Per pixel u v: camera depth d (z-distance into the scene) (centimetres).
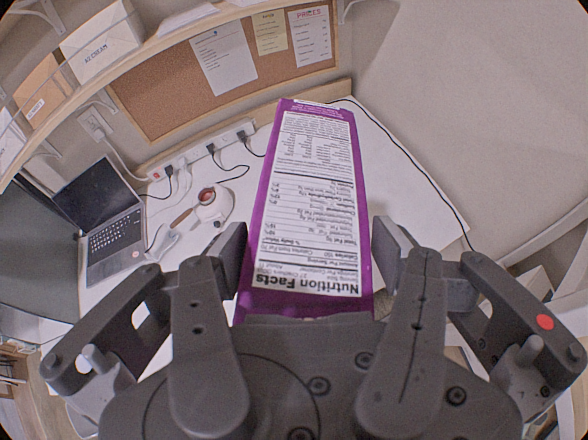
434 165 59.0
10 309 38.5
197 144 67.8
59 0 14.9
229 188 66.1
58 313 43.3
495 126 33.9
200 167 71.6
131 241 60.8
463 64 33.1
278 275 10.1
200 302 5.0
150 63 43.7
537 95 21.1
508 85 26.0
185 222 63.0
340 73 72.8
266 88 66.2
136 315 52.1
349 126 16.3
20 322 41.4
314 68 66.6
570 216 20.6
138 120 54.9
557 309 8.6
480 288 5.5
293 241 11.0
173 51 44.3
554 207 26.1
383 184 60.6
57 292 46.4
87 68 26.2
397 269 8.3
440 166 56.7
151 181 72.6
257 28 48.6
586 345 5.6
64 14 19.0
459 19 26.5
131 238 61.3
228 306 51.3
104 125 49.8
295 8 46.8
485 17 21.2
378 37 51.0
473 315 6.4
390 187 60.0
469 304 6.5
